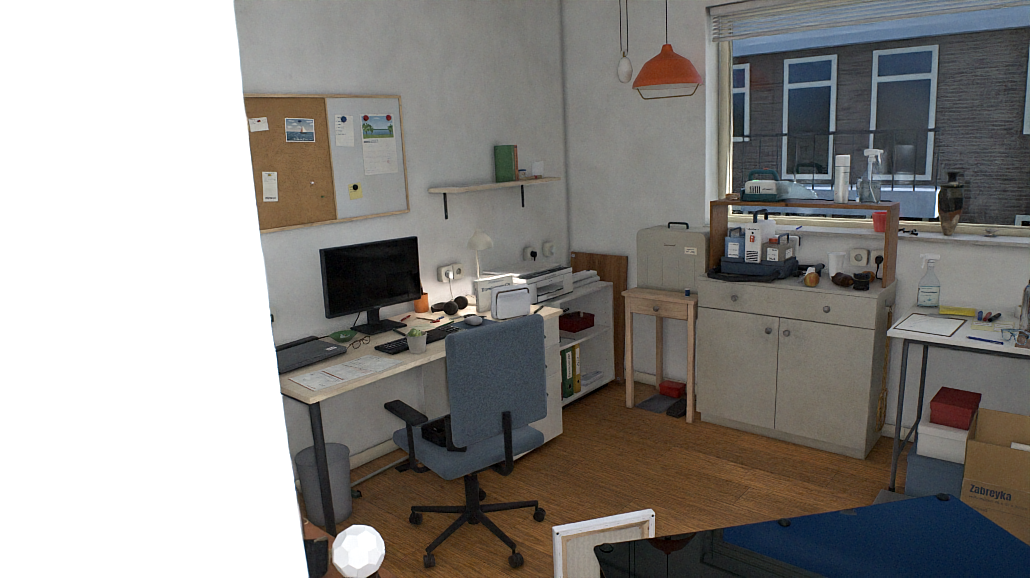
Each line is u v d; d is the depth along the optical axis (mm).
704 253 3627
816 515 1841
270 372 657
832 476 3061
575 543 2211
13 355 490
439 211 3680
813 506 2824
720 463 3259
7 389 489
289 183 2971
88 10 501
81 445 532
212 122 587
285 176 2952
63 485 524
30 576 511
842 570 1596
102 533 551
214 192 595
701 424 3718
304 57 2967
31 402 502
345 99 3139
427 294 3538
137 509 571
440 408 3611
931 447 2761
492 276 3818
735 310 3452
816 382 3236
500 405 2407
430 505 3022
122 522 563
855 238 3353
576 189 4472
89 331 529
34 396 503
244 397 639
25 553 507
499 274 3797
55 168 498
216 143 592
